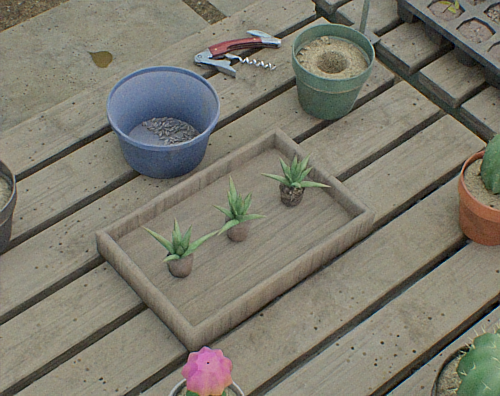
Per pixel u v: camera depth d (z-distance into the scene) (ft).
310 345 3.504
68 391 3.346
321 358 3.473
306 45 4.159
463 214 3.757
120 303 3.572
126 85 3.950
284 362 3.456
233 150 4.053
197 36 4.466
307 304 3.609
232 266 3.652
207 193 3.860
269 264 3.666
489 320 3.604
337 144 4.102
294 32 4.515
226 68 4.296
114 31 8.209
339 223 3.801
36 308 3.542
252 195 3.865
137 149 3.797
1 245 3.642
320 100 4.069
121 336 3.488
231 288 3.592
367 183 3.979
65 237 3.741
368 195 3.941
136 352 3.451
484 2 4.459
